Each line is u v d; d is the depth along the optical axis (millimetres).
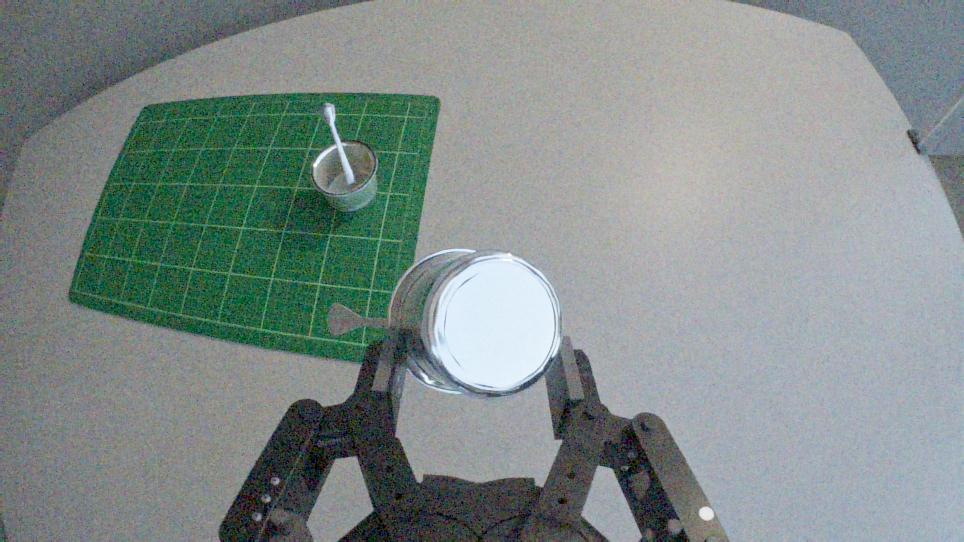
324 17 545
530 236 429
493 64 515
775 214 463
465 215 433
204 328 370
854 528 316
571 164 464
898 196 511
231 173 435
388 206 429
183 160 440
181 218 412
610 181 460
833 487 340
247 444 337
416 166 448
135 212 411
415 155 453
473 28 542
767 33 624
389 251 412
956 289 456
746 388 383
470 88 497
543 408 370
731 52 579
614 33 561
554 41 541
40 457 282
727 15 626
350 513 324
